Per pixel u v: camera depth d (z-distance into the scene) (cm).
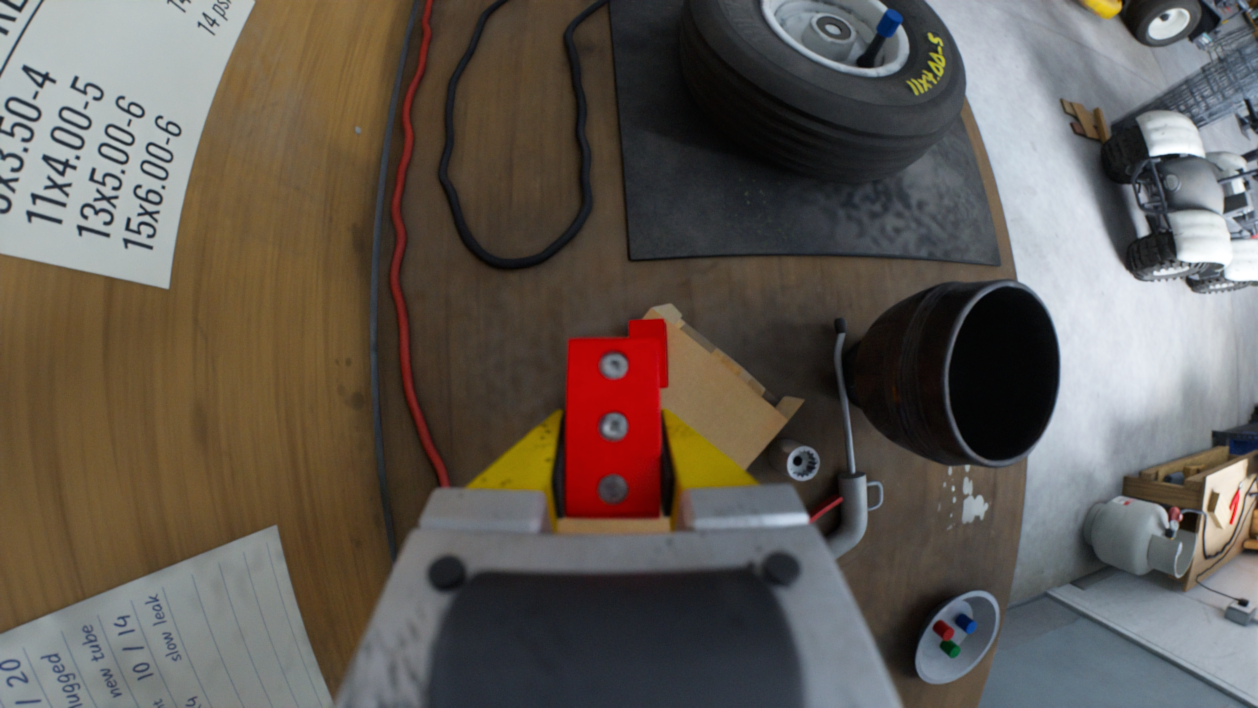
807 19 25.2
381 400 36.8
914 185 30.2
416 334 36.1
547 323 34.8
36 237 6.7
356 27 26.9
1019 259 102.6
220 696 14.9
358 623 30.3
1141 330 93.6
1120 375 96.8
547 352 34.8
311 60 22.7
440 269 35.7
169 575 14.0
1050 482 103.5
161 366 15.0
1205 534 54.5
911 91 20.8
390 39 32.9
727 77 24.0
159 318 14.7
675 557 5.7
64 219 7.9
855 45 24.8
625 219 33.8
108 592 10.1
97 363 10.9
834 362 31.2
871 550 32.4
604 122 33.6
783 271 32.6
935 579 31.7
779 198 31.8
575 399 10.2
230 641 17.0
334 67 25.7
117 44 7.2
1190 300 85.6
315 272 28.4
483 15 33.6
